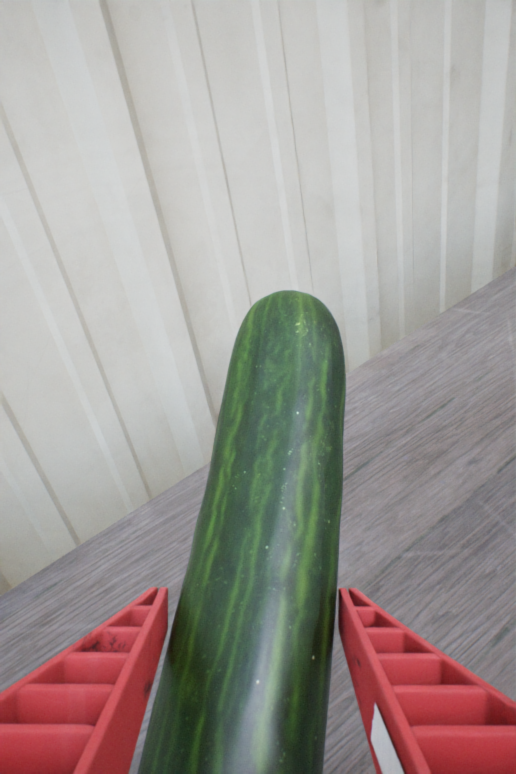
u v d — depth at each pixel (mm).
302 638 124
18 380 441
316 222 568
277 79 478
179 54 420
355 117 523
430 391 425
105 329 470
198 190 475
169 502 379
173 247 480
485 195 710
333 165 552
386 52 542
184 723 117
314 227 568
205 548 142
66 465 495
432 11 558
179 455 570
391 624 122
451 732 83
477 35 609
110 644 117
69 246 426
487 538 318
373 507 348
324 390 162
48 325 439
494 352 449
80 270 438
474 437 381
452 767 83
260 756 111
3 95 365
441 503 342
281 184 521
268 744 112
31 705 94
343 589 142
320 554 137
